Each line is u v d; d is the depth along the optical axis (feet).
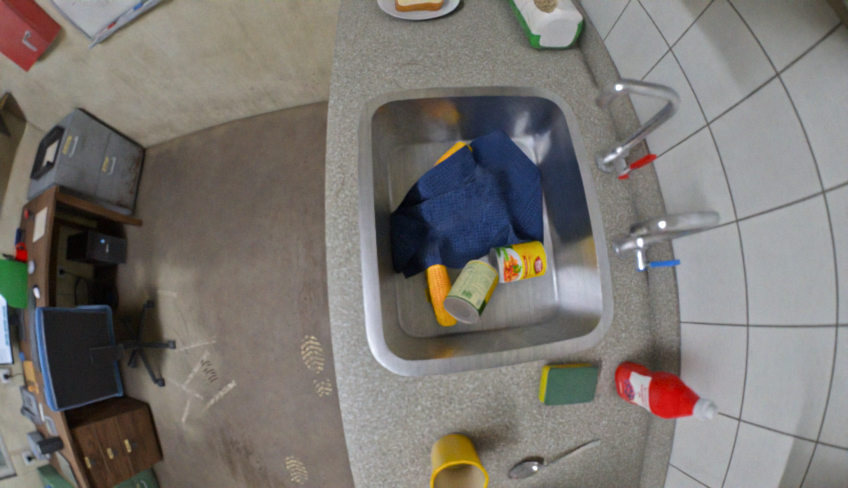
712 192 1.004
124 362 4.019
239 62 3.551
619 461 1.307
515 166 2.227
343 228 1.584
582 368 1.344
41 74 1.495
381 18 1.891
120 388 2.652
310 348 4.245
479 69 1.789
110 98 3.021
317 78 4.372
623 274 1.540
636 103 1.466
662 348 1.357
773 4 0.327
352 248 1.565
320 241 4.558
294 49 3.607
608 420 1.372
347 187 1.628
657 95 0.883
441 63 1.796
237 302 4.357
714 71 0.809
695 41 0.852
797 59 0.342
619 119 1.642
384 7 1.852
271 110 4.987
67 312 1.932
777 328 0.600
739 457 0.592
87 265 4.186
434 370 1.445
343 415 1.395
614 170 1.663
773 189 0.636
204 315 4.298
